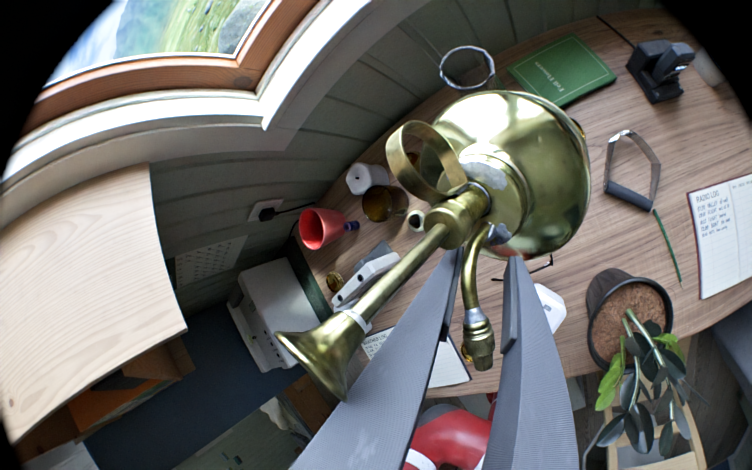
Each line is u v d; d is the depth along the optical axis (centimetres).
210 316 93.7
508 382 5.1
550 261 34.4
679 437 52.5
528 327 5.1
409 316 5.7
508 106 5.5
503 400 5.1
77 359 7.7
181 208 32.0
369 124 42.4
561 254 35.5
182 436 64.9
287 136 33.1
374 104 36.0
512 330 5.5
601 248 30.2
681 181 14.0
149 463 46.7
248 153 32.0
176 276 51.9
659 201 19.3
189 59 11.6
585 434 106.4
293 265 81.9
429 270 52.9
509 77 26.4
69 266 7.9
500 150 6.2
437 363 59.9
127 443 42.4
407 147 43.9
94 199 10.5
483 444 41.6
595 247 30.9
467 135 6.8
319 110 31.3
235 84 20.7
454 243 6.1
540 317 5.3
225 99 20.8
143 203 16.6
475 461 40.7
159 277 17.7
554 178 5.9
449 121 7.2
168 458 55.1
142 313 15.4
